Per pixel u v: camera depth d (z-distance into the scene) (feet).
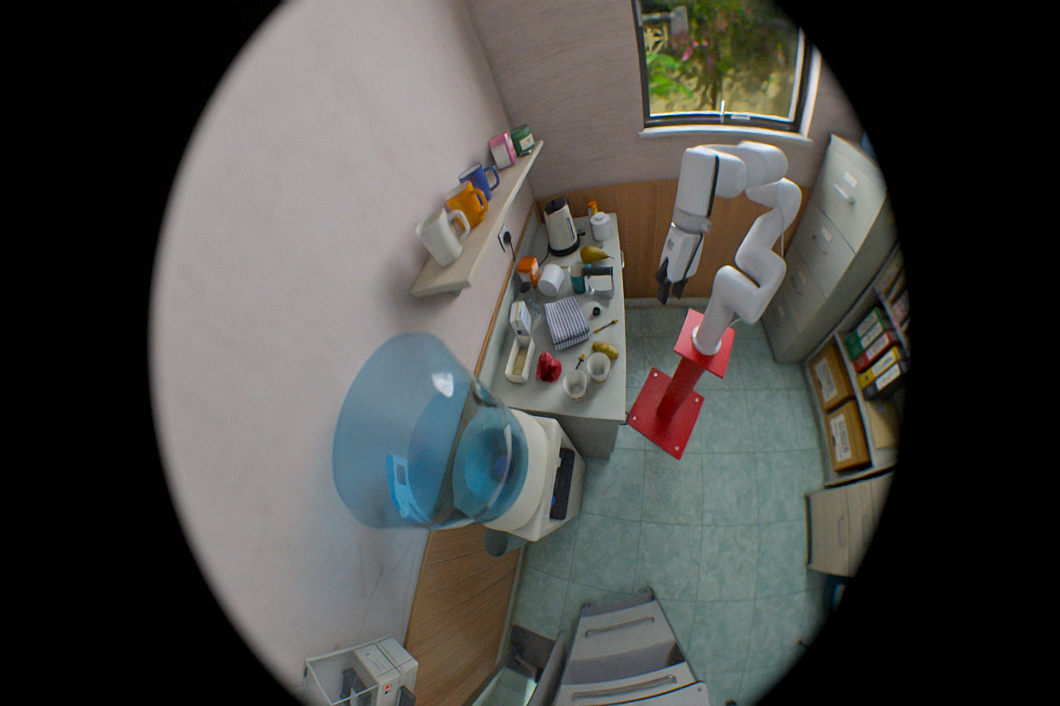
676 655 1.164
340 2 0.512
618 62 2.075
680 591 2.513
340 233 1.074
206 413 0.389
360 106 0.996
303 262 0.875
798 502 2.148
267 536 0.552
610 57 2.052
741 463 3.122
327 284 1.030
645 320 5.624
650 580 2.837
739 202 2.879
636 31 1.744
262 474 0.614
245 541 0.431
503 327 3.013
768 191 1.171
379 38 0.918
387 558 1.264
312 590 0.681
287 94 0.533
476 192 1.542
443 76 1.670
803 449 2.514
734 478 3.065
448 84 1.763
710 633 1.851
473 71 2.121
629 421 4.513
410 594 1.380
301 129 0.688
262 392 0.675
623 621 2.035
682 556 2.829
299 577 0.639
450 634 1.690
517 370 2.667
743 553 2.322
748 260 1.451
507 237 3.061
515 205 3.508
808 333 2.589
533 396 2.469
